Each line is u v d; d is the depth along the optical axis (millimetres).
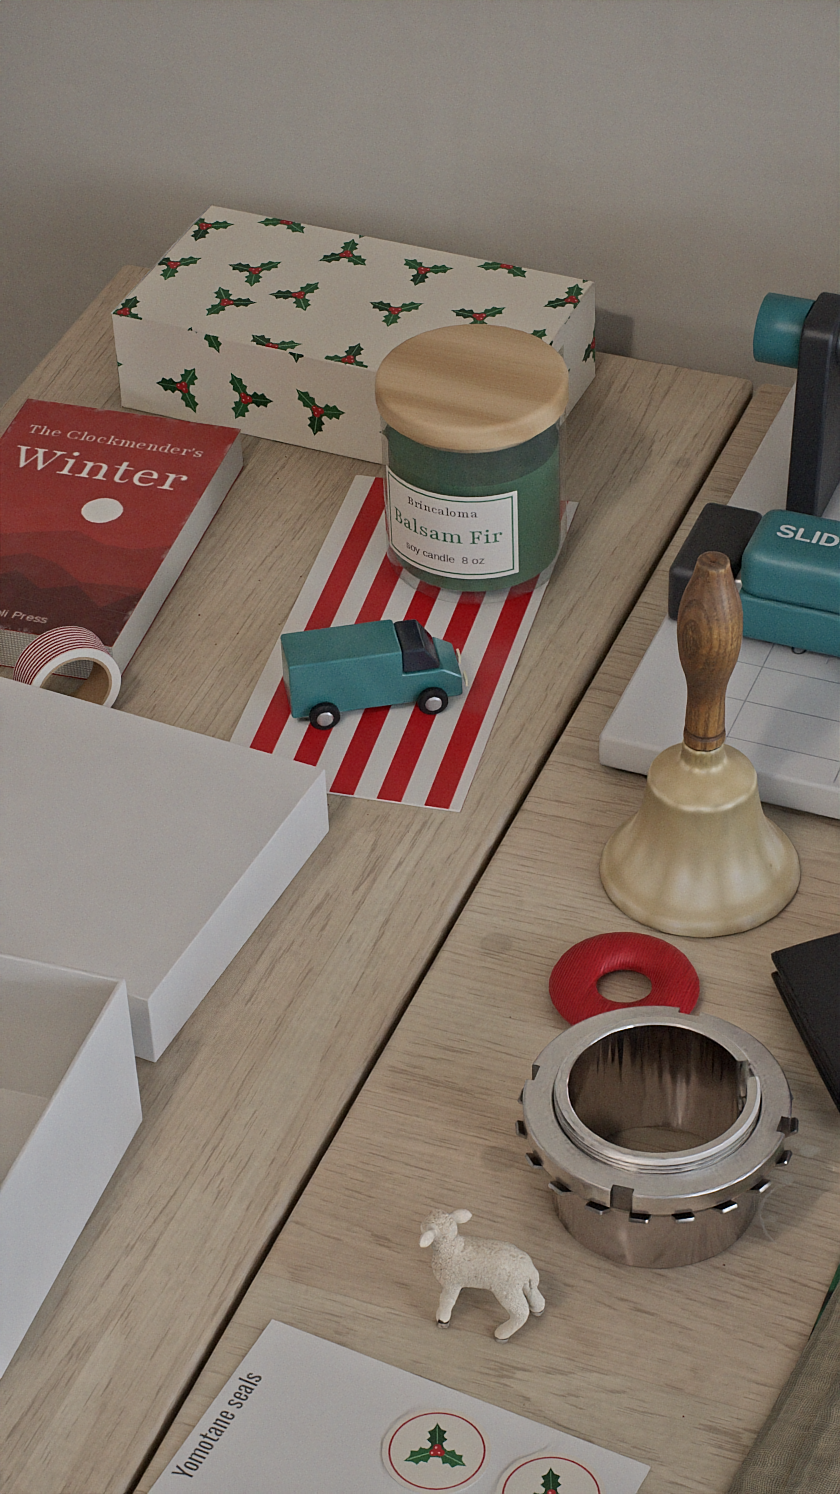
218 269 1677
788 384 1713
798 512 1546
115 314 1649
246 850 1373
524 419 1487
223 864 1366
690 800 1358
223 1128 1300
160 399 1670
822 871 1404
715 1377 1200
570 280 1659
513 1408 1192
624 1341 1214
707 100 1630
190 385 1657
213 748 1423
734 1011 1342
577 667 1513
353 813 1441
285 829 1388
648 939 1360
